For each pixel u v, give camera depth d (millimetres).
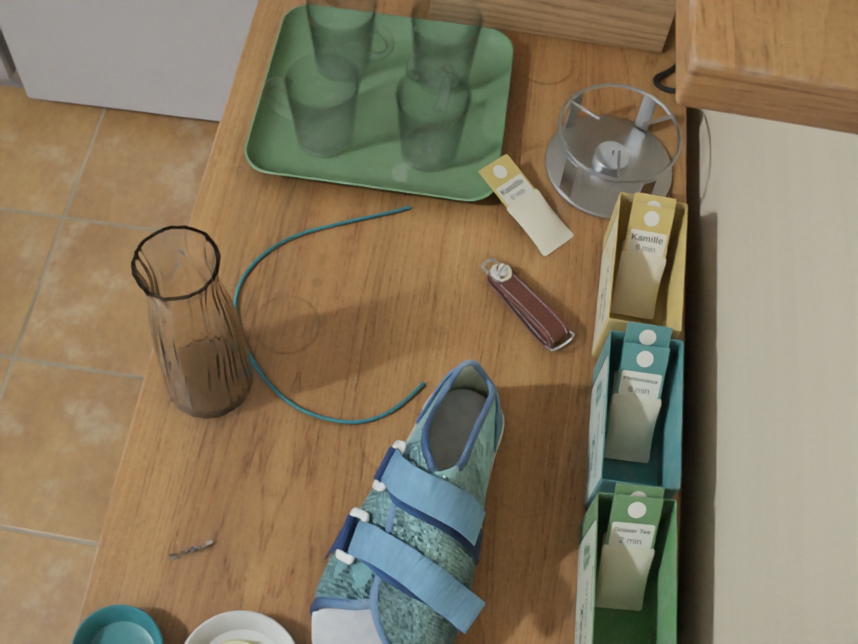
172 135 2144
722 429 899
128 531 884
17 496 1755
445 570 797
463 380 911
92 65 2000
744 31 363
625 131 1121
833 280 679
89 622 825
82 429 1823
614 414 925
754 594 743
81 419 1832
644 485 850
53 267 1977
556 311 1014
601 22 1156
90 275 1973
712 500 896
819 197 729
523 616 870
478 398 925
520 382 975
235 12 1829
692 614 900
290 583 872
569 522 912
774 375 777
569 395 971
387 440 939
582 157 1100
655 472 938
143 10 1850
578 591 874
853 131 373
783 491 718
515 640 859
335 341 984
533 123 1124
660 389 918
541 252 1040
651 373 915
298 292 1007
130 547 877
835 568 603
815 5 373
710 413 948
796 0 373
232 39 1891
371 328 993
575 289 1027
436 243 1043
